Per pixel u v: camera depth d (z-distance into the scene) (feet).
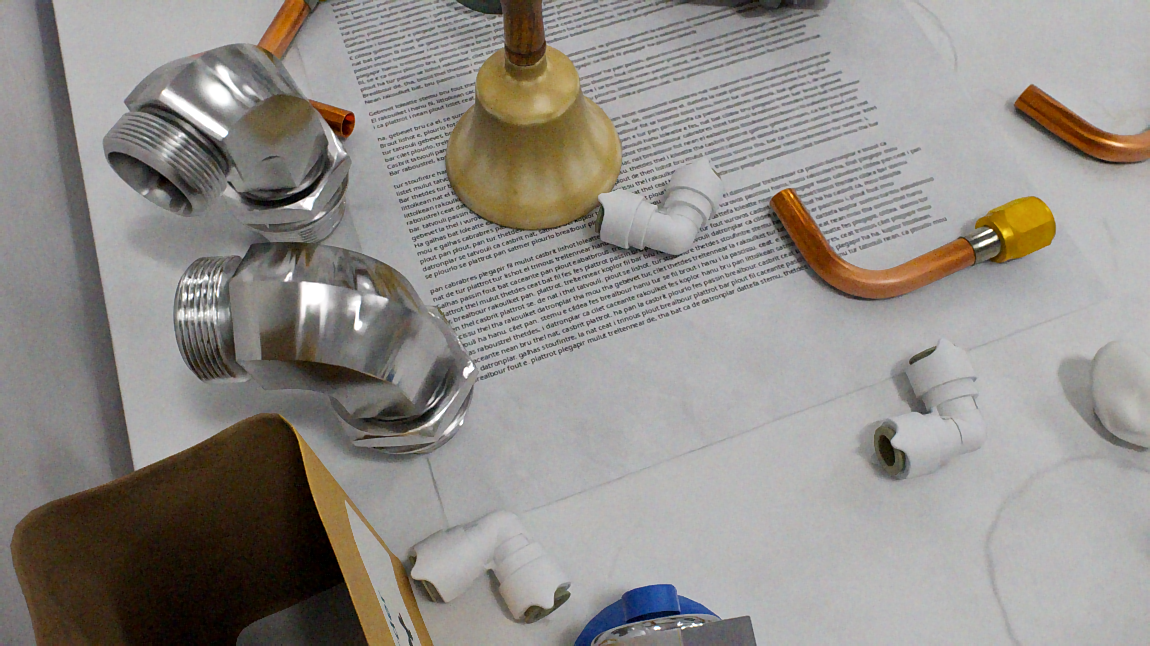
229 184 1.315
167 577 0.965
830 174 1.467
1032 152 1.482
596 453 1.272
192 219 1.454
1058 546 1.209
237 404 1.316
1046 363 1.322
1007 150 1.481
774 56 1.574
